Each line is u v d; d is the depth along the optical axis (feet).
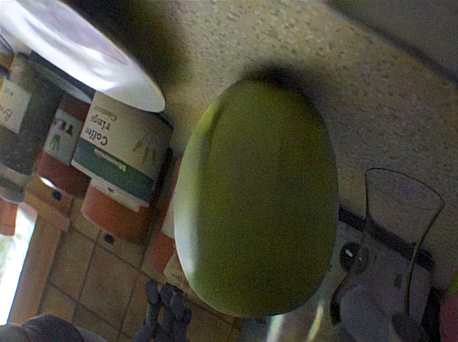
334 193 0.523
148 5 0.562
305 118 0.518
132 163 1.199
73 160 1.229
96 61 0.951
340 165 0.805
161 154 1.303
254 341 1.230
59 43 0.942
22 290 2.340
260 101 0.523
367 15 0.348
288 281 0.486
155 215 2.400
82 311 2.350
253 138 0.495
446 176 0.556
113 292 2.356
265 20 0.443
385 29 0.346
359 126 0.574
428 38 0.342
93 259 2.387
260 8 0.425
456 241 0.844
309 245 0.486
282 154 0.485
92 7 0.627
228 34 0.525
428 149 0.511
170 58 0.738
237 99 0.540
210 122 0.546
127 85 0.941
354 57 0.414
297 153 0.490
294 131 0.501
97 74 0.993
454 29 0.342
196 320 2.303
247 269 0.482
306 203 0.482
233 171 0.489
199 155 0.532
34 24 0.886
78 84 1.388
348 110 0.545
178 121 1.279
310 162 0.494
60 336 0.625
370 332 0.292
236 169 0.487
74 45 0.926
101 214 1.855
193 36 0.589
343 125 0.604
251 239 0.475
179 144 1.765
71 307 2.358
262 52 0.523
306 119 0.518
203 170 0.516
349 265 1.005
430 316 1.737
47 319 0.650
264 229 0.473
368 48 0.384
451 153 0.481
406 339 0.272
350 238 1.049
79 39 0.840
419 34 0.343
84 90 1.417
